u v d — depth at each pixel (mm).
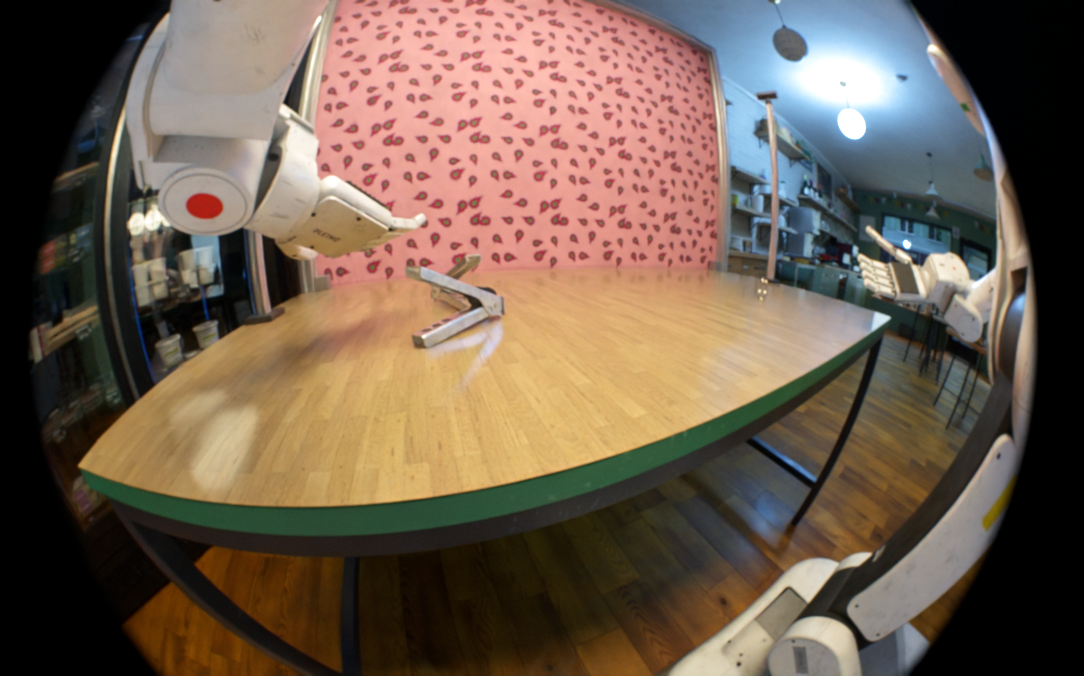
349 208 209
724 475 1078
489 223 791
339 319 383
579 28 651
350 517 103
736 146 2249
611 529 904
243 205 125
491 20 574
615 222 909
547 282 643
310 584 577
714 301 490
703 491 1015
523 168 770
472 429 160
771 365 227
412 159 669
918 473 586
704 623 507
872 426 1097
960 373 1178
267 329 344
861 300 3577
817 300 588
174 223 95
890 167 1881
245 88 58
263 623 368
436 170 699
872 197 3241
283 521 92
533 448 145
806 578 297
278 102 78
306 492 102
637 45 719
